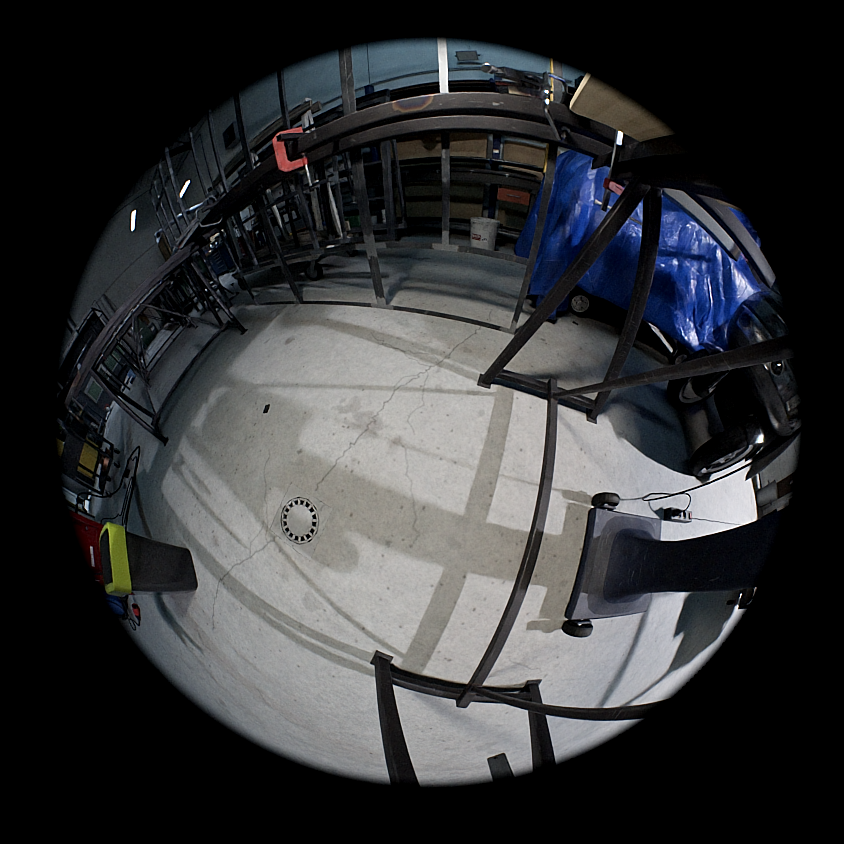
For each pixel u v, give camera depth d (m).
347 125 0.171
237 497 0.569
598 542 0.422
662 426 0.659
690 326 0.569
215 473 0.613
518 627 0.362
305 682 0.216
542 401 0.758
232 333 1.213
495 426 0.710
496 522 0.546
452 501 0.587
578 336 0.987
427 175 1.210
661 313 0.673
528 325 0.519
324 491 0.604
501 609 0.403
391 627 0.385
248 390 0.851
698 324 0.513
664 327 0.708
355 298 1.222
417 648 0.346
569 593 0.395
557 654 0.276
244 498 0.571
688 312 0.527
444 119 0.210
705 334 0.498
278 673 0.210
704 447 0.380
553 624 0.346
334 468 0.646
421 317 1.055
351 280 1.404
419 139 1.149
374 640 0.357
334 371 0.873
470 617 0.398
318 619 0.378
